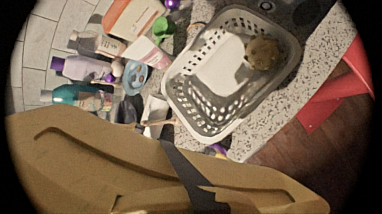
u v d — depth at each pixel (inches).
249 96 7.94
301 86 6.28
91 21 12.03
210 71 9.41
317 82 5.66
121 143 2.30
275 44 5.45
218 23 7.35
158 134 10.86
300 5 11.67
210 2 9.69
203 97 9.64
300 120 30.44
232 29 8.15
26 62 8.32
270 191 2.40
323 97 20.24
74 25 10.73
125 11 9.89
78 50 13.63
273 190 2.42
